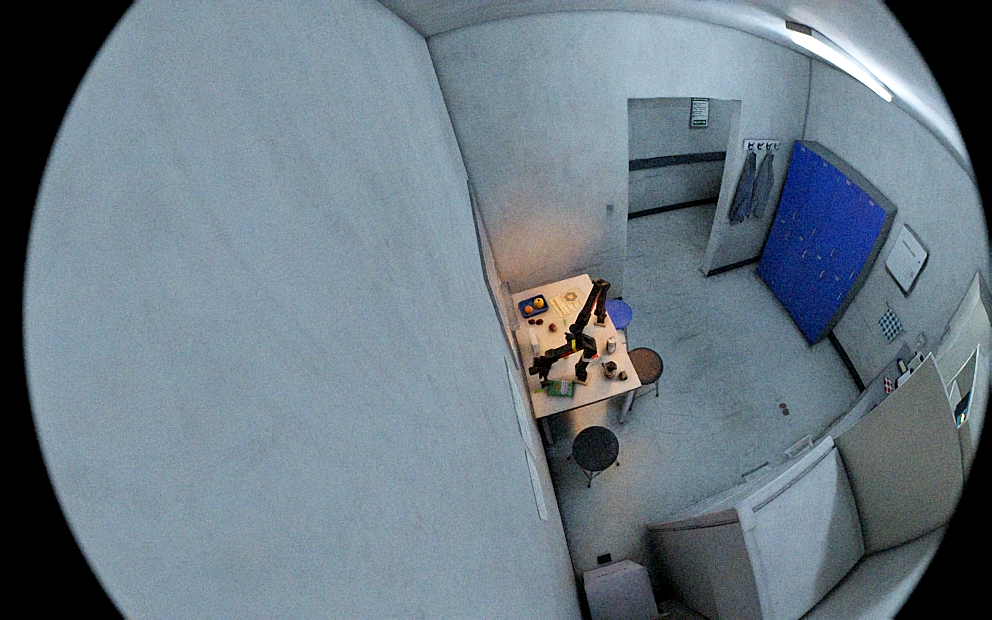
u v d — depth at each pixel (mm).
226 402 64
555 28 1273
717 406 2261
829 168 1400
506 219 2264
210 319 64
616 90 1610
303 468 89
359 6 228
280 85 104
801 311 2306
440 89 1455
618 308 2620
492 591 217
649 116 2997
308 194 135
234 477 56
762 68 1344
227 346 70
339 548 86
